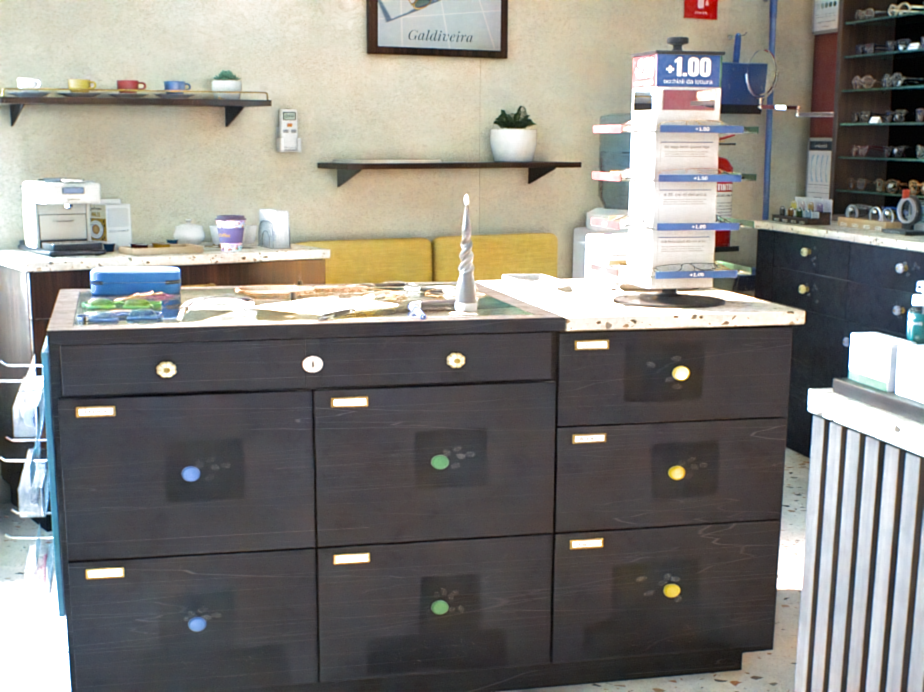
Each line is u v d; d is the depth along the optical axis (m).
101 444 2.383
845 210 4.841
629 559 2.653
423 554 2.557
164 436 2.405
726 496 2.670
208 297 2.524
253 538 2.479
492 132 4.605
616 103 4.950
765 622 2.749
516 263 4.767
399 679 2.620
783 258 4.698
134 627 2.465
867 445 1.495
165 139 4.152
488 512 2.568
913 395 1.448
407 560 2.553
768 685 2.761
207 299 2.519
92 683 2.469
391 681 2.618
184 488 2.432
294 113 4.314
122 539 2.426
